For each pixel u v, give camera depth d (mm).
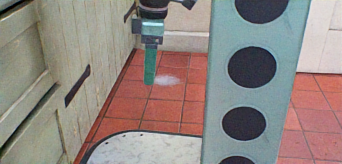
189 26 1845
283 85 419
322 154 1167
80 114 1077
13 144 663
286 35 386
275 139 461
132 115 1358
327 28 1567
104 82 1321
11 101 659
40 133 788
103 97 1320
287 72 409
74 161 1123
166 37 1874
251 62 409
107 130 1271
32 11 703
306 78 1652
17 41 668
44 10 755
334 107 1428
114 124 1305
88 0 1088
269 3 371
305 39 1601
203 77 1646
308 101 1467
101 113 1370
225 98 440
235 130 463
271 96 429
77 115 1051
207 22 1823
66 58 941
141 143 817
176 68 1730
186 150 796
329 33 1579
